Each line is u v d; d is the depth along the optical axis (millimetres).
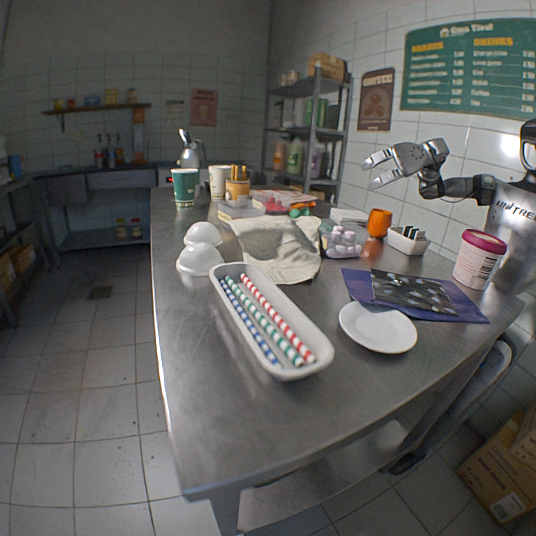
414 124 1141
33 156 2043
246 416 218
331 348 267
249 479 170
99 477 697
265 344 290
